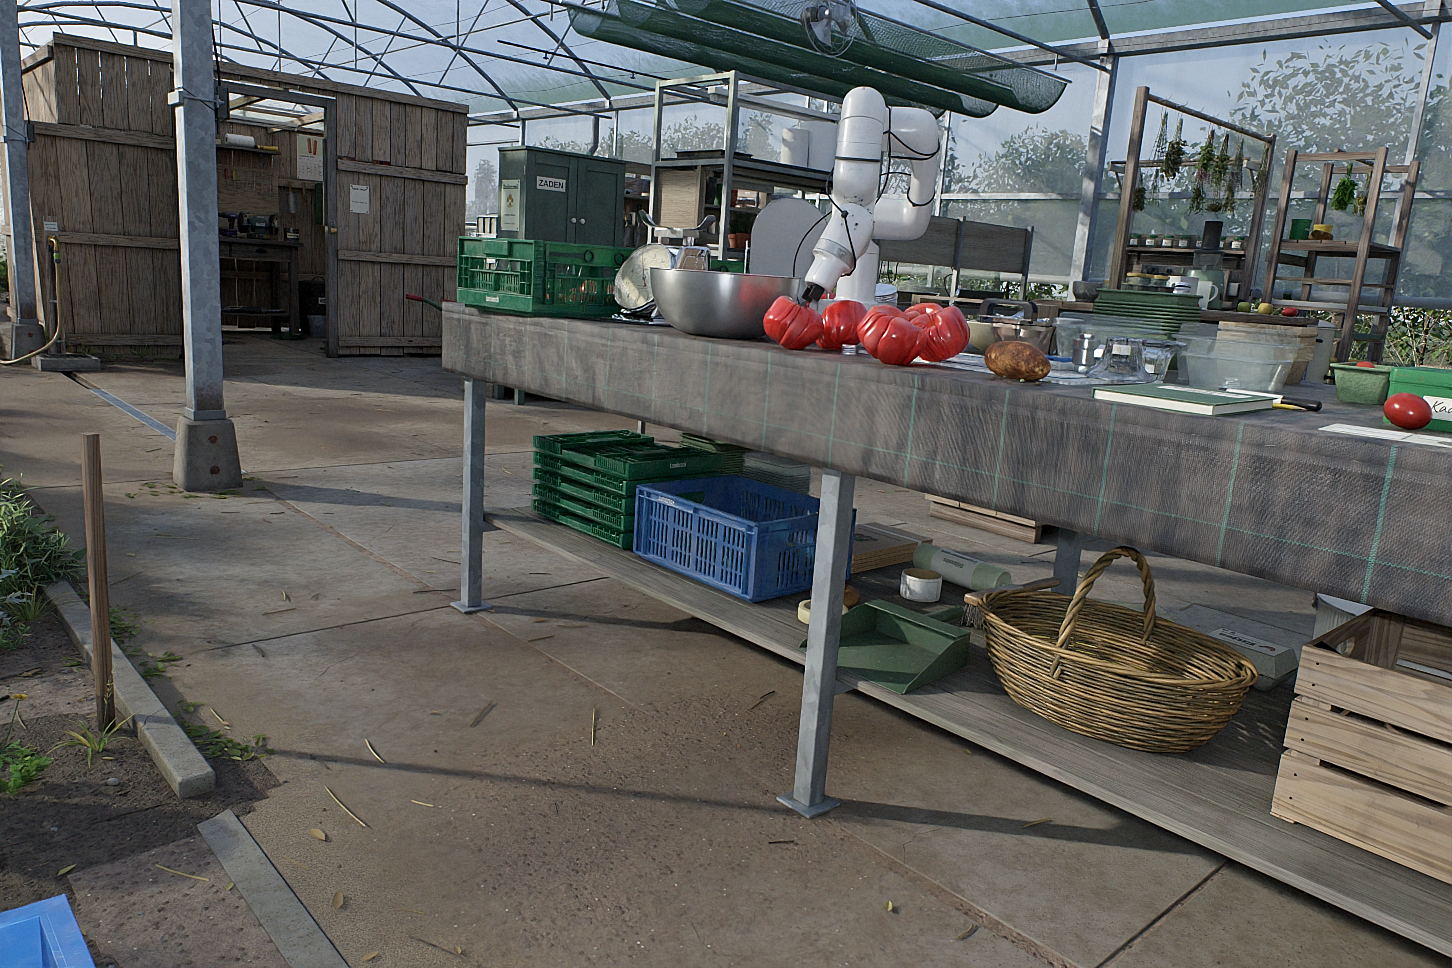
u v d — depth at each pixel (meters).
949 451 1.450
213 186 3.533
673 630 2.602
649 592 2.129
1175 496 1.215
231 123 9.504
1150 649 1.716
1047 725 1.592
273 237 9.772
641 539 2.327
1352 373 1.537
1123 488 1.262
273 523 3.312
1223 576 3.503
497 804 1.718
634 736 2.001
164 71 6.965
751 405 1.742
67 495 3.468
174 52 3.444
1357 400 1.543
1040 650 1.566
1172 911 1.562
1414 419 1.205
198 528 3.196
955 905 1.537
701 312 1.904
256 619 2.473
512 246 2.238
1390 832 1.258
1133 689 1.474
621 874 1.547
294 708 2.017
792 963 1.377
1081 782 1.424
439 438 5.007
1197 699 1.452
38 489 3.519
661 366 1.913
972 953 1.425
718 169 4.812
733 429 1.781
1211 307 5.284
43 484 3.590
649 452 2.499
